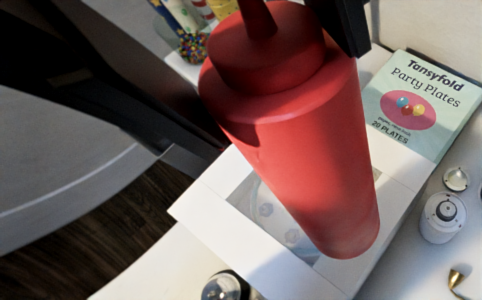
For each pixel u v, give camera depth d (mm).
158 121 70
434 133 582
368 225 193
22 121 1106
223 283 482
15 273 1288
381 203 437
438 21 598
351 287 392
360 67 708
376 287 510
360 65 710
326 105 94
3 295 1261
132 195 1398
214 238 424
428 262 523
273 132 93
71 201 1308
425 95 620
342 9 79
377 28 729
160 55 1231
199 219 436
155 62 83
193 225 433
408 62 657
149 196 1393
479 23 543
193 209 443
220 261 536
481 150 608
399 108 609
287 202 142
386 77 642
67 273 1272
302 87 94
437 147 570
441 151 567
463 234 541
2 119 1088
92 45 60
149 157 1431
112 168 1328
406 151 470
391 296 503
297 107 91
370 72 701
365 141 135
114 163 1321
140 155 1389
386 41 745
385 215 429
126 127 75
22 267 1294
